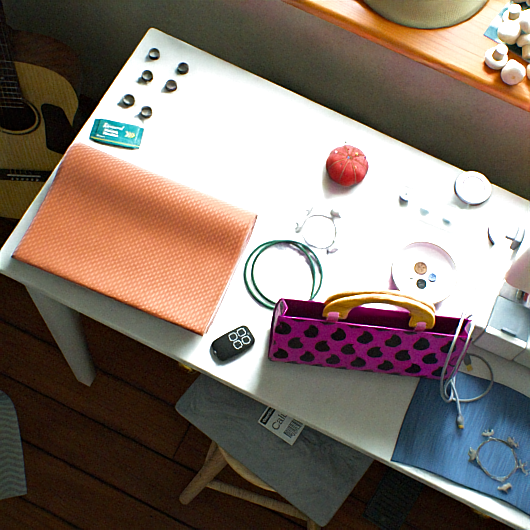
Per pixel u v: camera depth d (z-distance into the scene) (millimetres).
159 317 1313
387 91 1633
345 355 1285
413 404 1341
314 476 1553
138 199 1369
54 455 2009
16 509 1952
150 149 1469
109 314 1355
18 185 1968
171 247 1363
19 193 1991
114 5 1796
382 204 1467
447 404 1346
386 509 1984
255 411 1583
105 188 1373
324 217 1449
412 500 1984
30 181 1957
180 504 1986
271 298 1388
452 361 1275
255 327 1367
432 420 1334
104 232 1365
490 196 1491
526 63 1447
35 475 1983
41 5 1924
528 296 1347
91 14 1864
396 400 1343
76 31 1951
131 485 1992
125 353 2106
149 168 1455
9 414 2016
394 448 1313
